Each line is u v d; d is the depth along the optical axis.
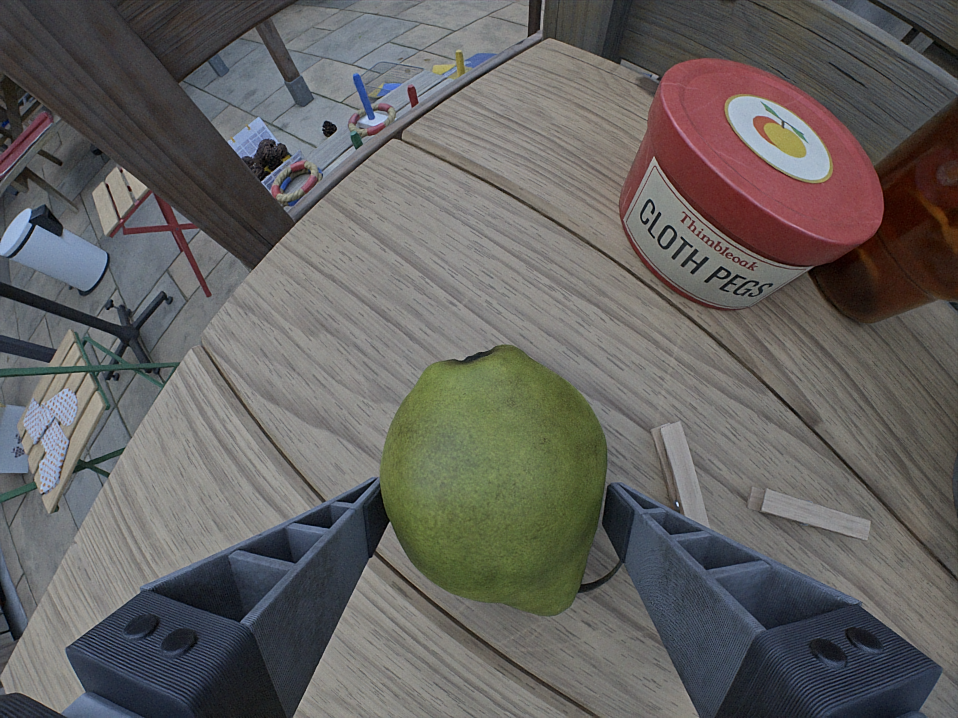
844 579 0.100
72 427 0.506
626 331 0.134
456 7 1.549
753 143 0.081
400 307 0.142
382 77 1.293
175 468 0.131
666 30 0.206
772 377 0.126
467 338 0.137
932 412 0.112
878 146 0.157
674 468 0.111
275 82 1.456
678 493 0.109
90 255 1.115
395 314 0.142
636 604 0.108
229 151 0.171
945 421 0.110
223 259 1.133
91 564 0.120
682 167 0.088
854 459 0.113
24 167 0.993
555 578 0.079
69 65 0.077
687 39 0.202
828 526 0.098
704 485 0.117
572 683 0.102
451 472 0.067
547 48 0.189
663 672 0.099
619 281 0.140
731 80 0.091
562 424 0.076
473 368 0.080
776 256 0.085
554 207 0.151
